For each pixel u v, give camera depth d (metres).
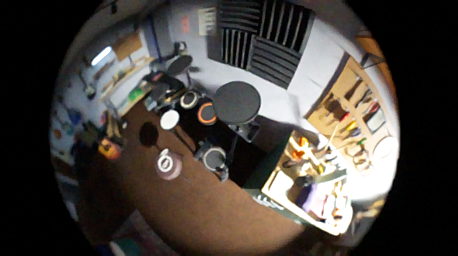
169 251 0.679
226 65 0.865
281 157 0.678
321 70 0.365
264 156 1.471
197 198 1.248
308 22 0.192
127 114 1.938
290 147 0.715
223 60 0.802
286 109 0.765
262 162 1.282
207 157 0.836
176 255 0.657
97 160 1.218
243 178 1.413
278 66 0.551
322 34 0.201
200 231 0.987
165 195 1.217
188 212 1.129
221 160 0.819
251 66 0.698
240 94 0.668
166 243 0.770
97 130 1.275
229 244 0.882
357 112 0.259
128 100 1.943
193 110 1.983
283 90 0.675
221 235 0.969
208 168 0.803
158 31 0.893
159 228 0.907
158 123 1.822
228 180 1.397
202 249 0.808
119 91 1.681
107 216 0.616
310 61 0.385
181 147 1.613
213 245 0.865
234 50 0.665
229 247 0.850
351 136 0.350
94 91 0.894
